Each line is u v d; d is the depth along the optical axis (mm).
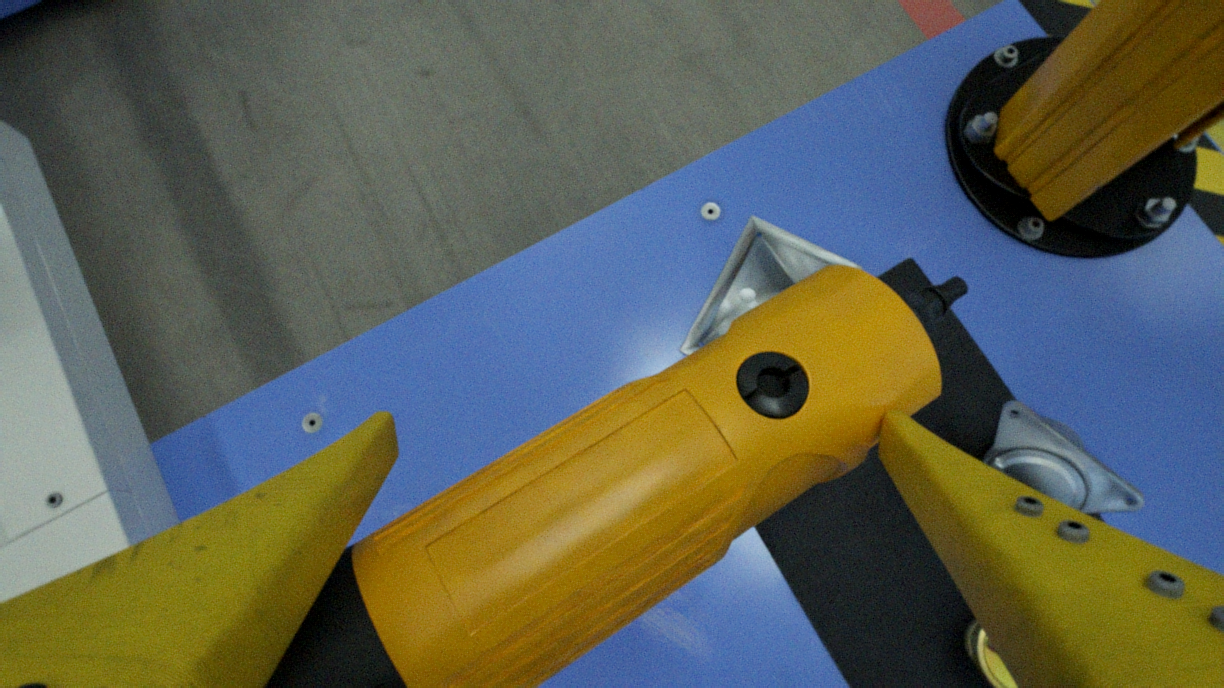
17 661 74
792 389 128
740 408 127
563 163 1444
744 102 1475
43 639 77
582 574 116
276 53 1513
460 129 1465
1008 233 516
